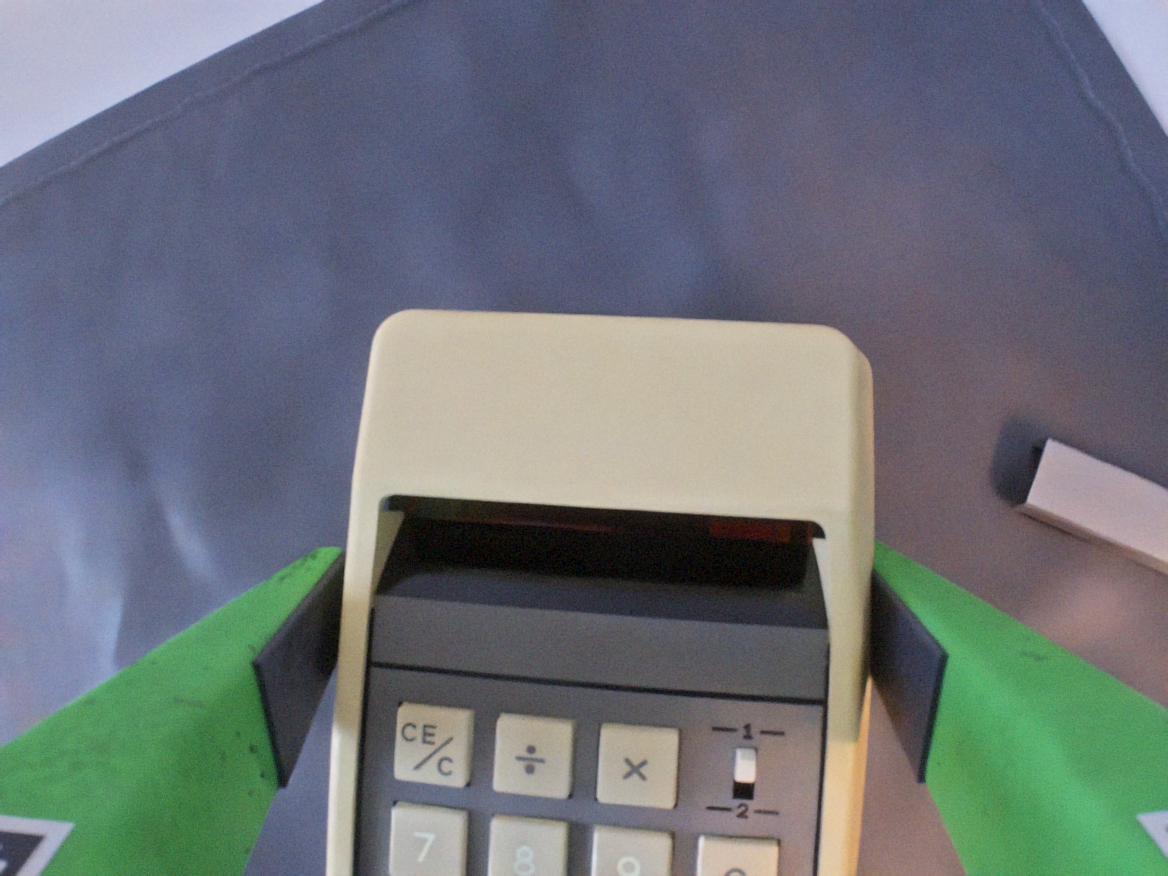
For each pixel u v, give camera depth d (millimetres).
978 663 87
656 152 155
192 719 80
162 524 154
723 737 106
